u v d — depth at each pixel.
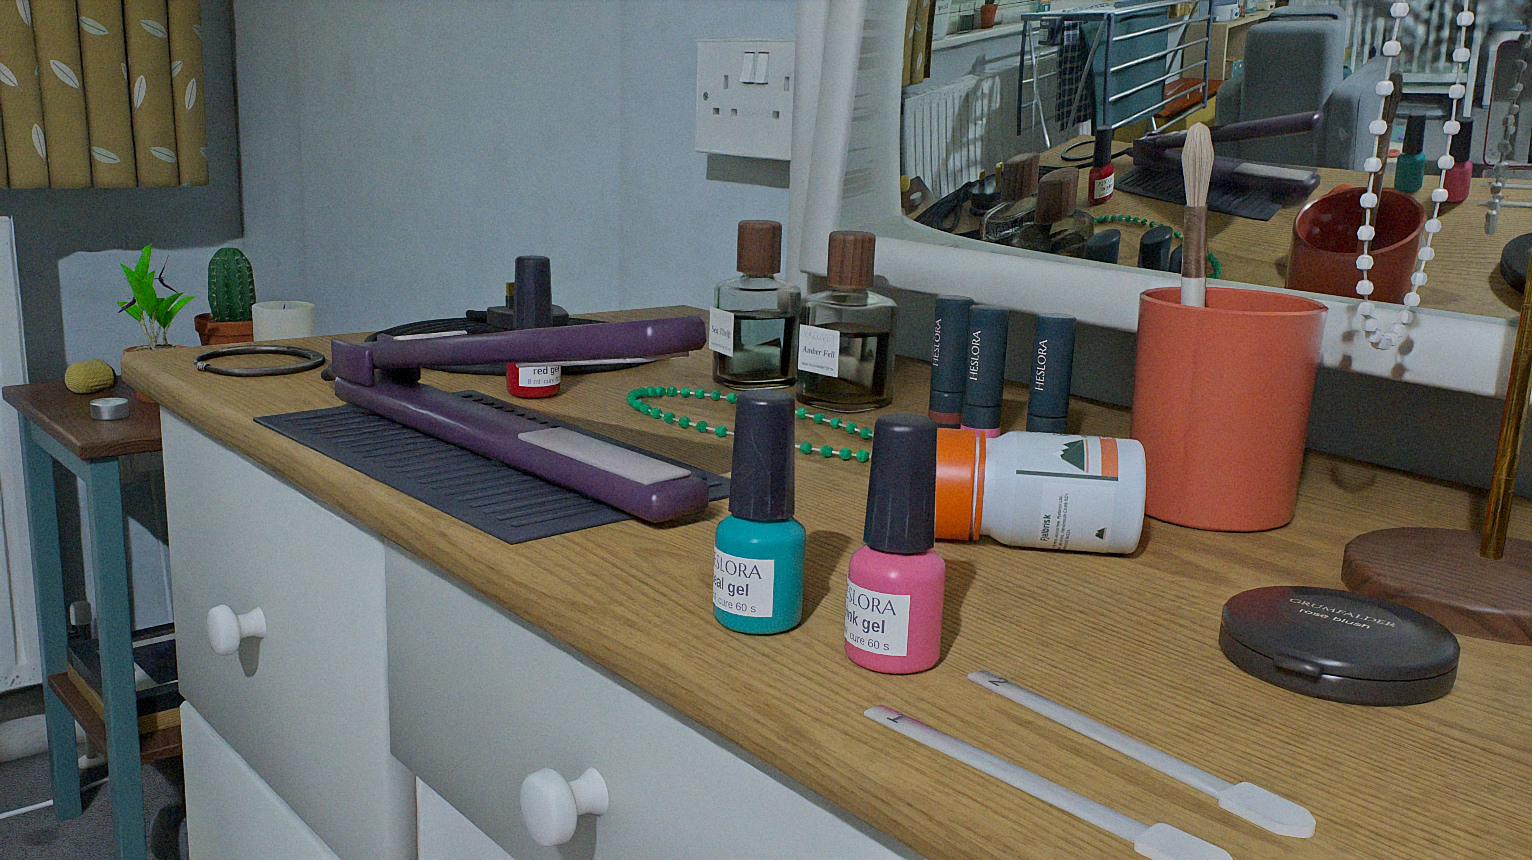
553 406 0.789
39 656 1.824
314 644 0.743
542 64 1.336
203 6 1.909
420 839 0.713
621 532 0.572
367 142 1.651
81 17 1.666
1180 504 0.602
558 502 0.603
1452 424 0.718
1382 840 0.354
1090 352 0.886
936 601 0.438
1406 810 0.369
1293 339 0.578
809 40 0.910
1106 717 0.417
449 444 0.691
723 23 1.122
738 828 0.466
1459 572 0.515
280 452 0.699
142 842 1.575
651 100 1.210
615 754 0.521
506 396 0.809
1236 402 0.583
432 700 0.639
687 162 1.182
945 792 0.369
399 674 0.663
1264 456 0.590
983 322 0.715
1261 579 0.543
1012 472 0.549
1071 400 0.853
